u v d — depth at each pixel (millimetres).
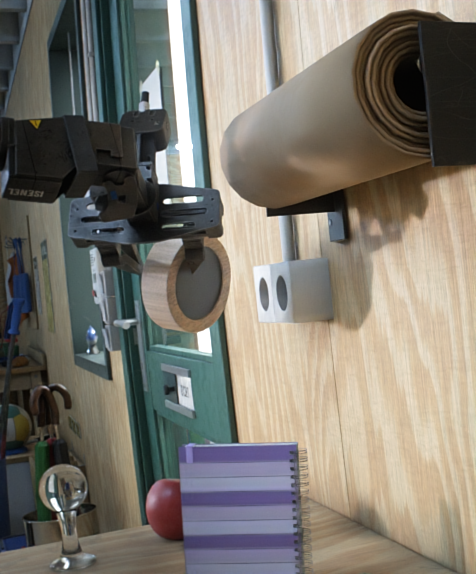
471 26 669
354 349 1018
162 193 941
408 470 924
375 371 973
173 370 1947
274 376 1279
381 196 923
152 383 2214
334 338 1067
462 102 661
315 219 1087
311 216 1098
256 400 1368
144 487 2337
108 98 2340
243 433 1449
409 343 896
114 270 2368
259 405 1356
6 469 3887
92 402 3162
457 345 813
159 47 2409
